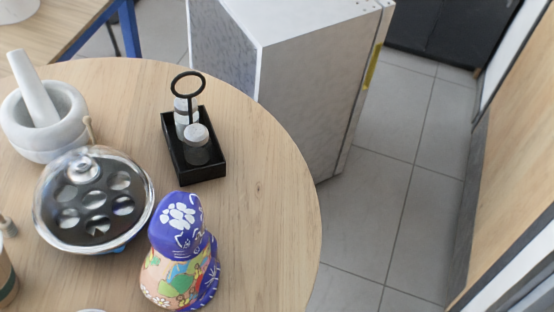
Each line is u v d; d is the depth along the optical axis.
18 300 0.649
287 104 1.571
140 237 0.717
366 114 2.391
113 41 2.387
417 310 1.833
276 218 0.756
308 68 1.493
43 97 0.736
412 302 1.850
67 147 0.741
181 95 0.708
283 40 1.345
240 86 1.551
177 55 2.514
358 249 1.959
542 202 1.275
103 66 0.912
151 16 2.673
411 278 1.906
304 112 1.656
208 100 0.886
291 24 1.386
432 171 2.222
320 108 1.691
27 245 0.695
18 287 0.658
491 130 2.028
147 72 0.913
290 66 1.441
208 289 0.668
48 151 0.730
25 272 0.672
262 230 0.742
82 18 1.234
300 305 0.679
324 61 1.509
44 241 0.701
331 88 1.637
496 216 1.600
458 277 1.785
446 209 2.109
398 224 2.044
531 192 1.373
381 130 2.339
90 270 0.682
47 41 1.175
